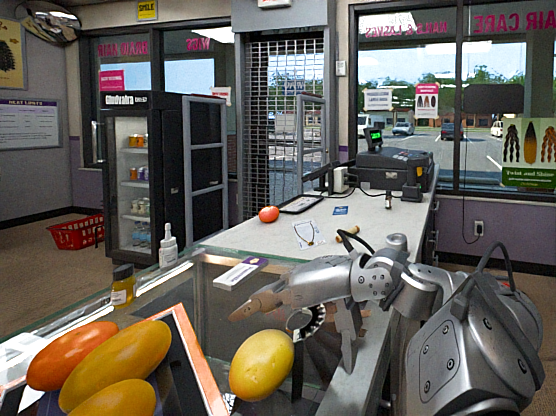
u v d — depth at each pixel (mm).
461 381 125
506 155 1954
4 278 1728
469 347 142
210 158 2103
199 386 270
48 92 2745
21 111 2571
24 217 2604
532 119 1903
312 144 2137
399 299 275
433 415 122
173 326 352
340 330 293
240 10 2141
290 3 2011
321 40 2237
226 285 455
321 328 370
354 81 2150
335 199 995
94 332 284
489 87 1907
